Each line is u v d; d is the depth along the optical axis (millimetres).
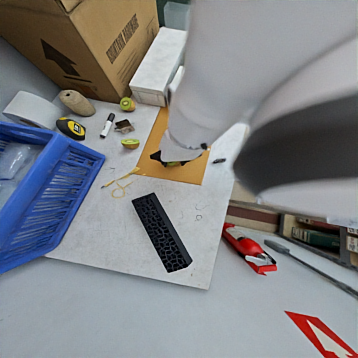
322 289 403
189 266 296
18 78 318
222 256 498
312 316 284
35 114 307
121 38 309
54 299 211
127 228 312
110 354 159
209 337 200
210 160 370
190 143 147
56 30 224
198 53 63
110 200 328
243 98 78
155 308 231
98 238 303
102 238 304
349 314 314
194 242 310
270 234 1088
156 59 375
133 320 203
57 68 310
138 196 334
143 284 280
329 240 923
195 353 177
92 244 300
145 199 311
